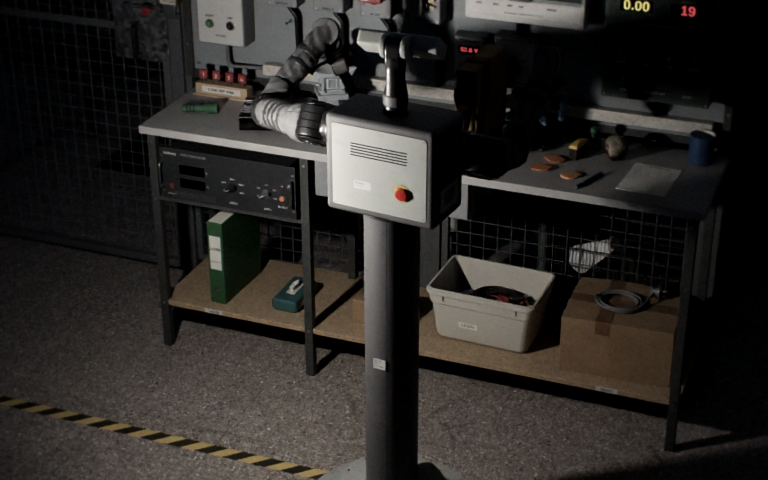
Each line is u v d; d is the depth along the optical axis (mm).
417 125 3516
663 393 4445
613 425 4618
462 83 4229
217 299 4964
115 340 5107
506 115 4684
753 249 5756
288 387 4825
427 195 3550
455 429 4598
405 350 3827
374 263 3715
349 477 4130
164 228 4874
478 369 4928
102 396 4775
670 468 4405
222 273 4906
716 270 4668
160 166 4744
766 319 5242
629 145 4537
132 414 4677
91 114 6784
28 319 5243
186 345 5075
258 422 4634
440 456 4463
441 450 4492
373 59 4783
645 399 4442
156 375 4894
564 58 4041
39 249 5757
